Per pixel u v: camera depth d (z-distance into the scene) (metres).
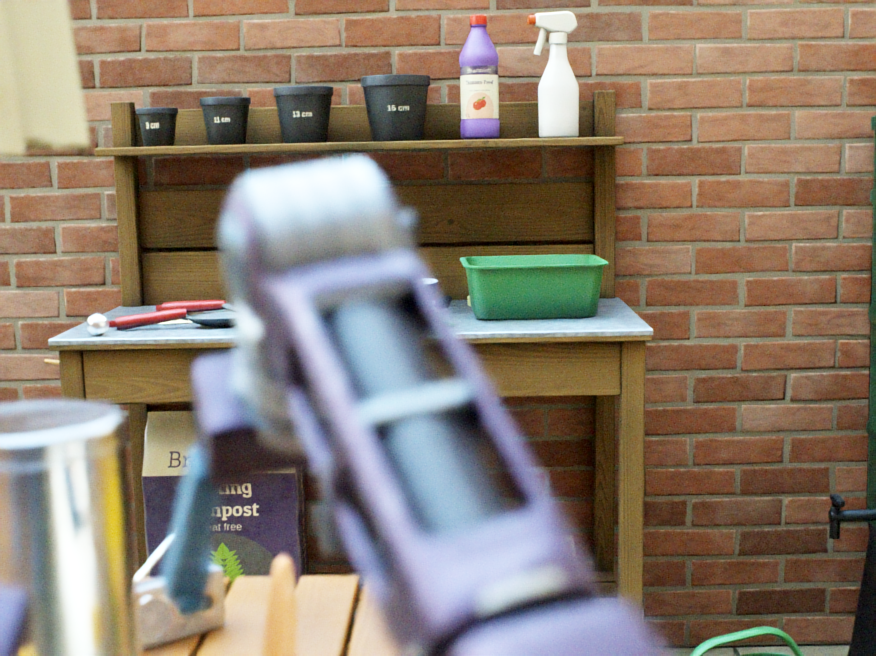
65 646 0.725
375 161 2.763
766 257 2.784
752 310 2.805
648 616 2.925
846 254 2.779
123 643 0.757
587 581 0.388
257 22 2.718
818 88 2.722
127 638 0.761
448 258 2.759
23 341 2.840
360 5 2.708
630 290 2.801
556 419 2.850
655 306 2.807
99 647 0.739
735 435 2.852
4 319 2.836
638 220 2.776
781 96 2.726
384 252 0.503
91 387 2.332
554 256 2.617
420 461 0.425
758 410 2.839
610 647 0.364
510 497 2.882
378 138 2.602
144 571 1.171
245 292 0.501
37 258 2.812
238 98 2.591
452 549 0.390
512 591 0.376
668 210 2.773
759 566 2.900
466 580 0.380
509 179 2.767
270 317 0.491
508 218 2.743
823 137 2.740
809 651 2.891
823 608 2.915
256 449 0.579
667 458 2.861
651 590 2.915
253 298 0.500
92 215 2.793
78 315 2.828
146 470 2.534
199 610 0.679
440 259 2.760
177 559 0.654
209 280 2.776
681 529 2.890
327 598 1.297
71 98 0.896
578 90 2.618
